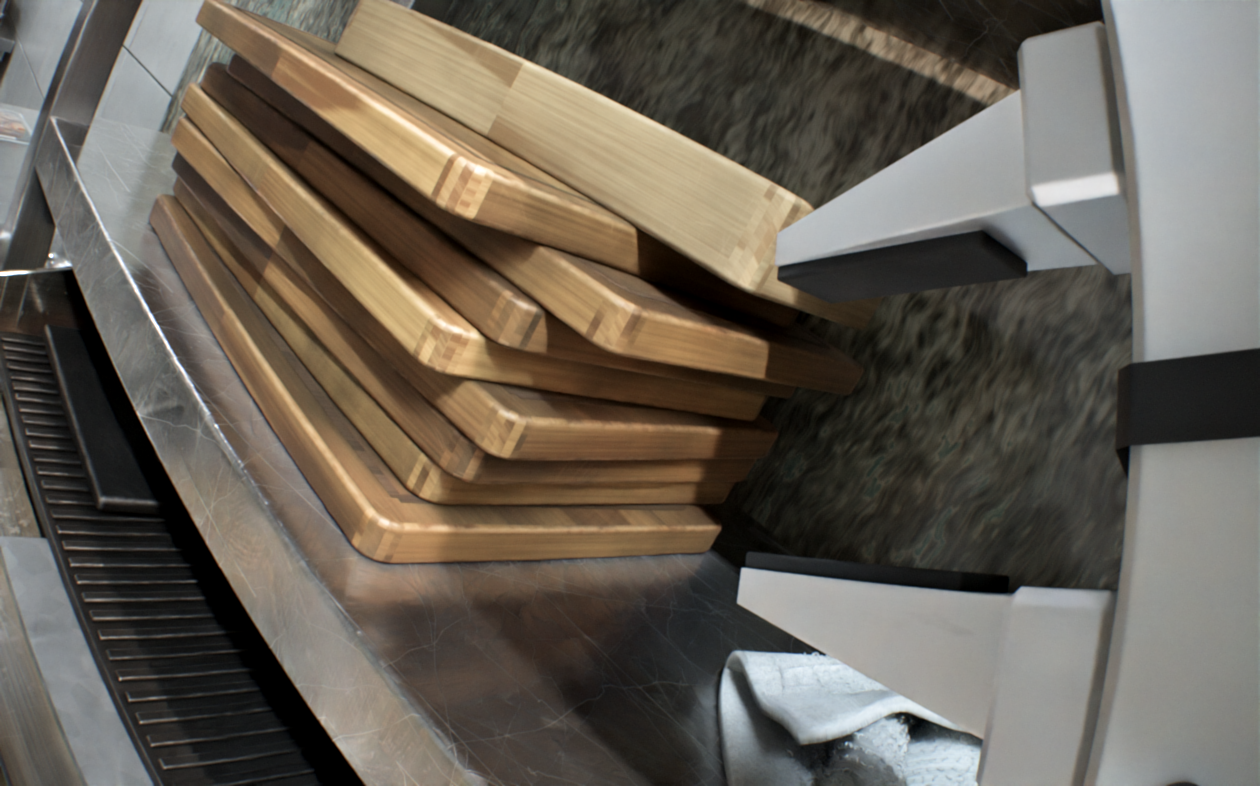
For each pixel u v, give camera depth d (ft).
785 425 1.731
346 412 1.069
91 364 1.770
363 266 0.971
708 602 1.240
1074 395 1.406
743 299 1.174
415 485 0.981
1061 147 0.248
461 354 0.900
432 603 0.908
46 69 5.656
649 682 0.974
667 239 0.948
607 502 1.228
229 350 1.155
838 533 1.644
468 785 0.698
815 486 1.682
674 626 1.126
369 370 1.034
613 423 1.044
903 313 1.609
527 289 0.908
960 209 0.290
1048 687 0.218
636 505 1.291
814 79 1.755
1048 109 0.254
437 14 2.349
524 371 0.976
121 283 1.223
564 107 1.028
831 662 0.998
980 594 0.254
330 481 0.958
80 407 1.603
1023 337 1.470
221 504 0.963
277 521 0.894
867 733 0.813
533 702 0.838
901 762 0.789
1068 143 0.246
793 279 0.362
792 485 1.710
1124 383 0.170
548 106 1.040
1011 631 0.232
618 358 1.028
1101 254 0.284
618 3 2.083
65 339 1.789
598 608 1.075
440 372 0.900
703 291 1.109
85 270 1.349
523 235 0.876
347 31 1.258
